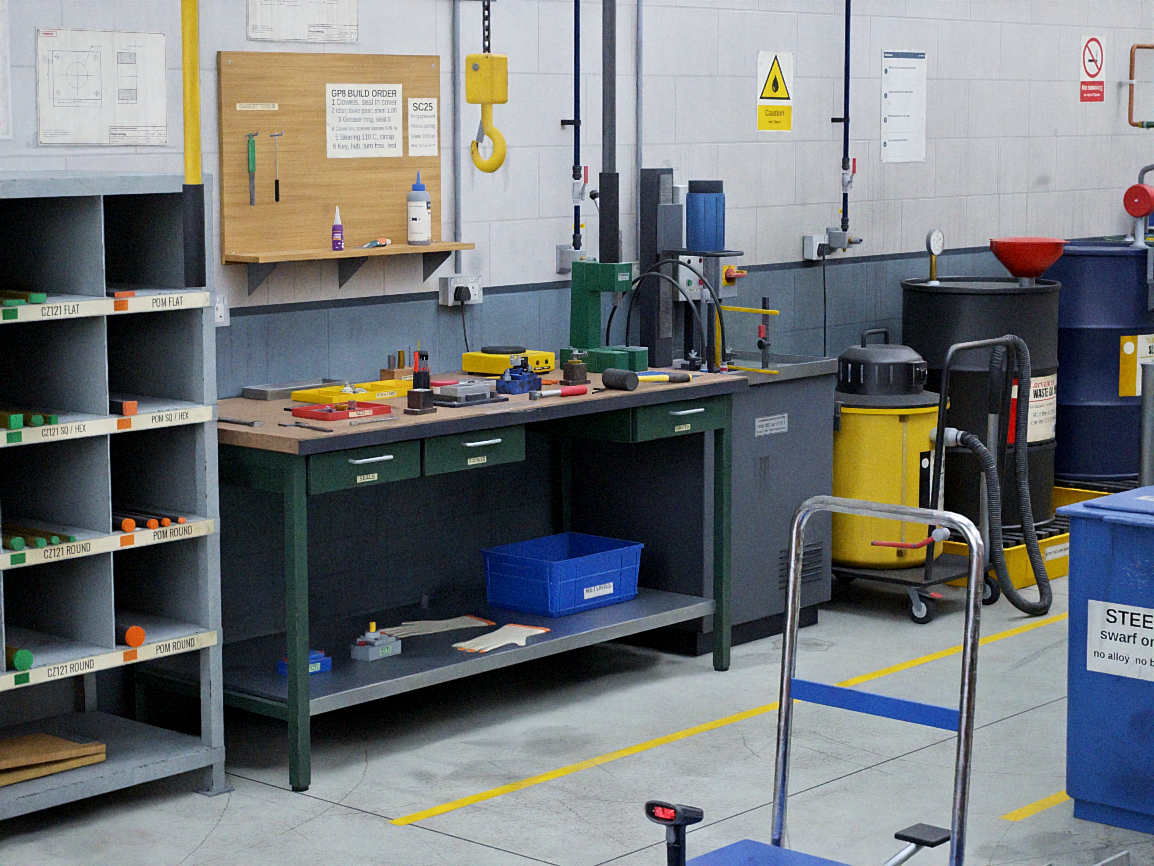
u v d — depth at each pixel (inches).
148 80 248.98
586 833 222.51
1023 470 323.20
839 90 340.94
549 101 295.54
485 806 231.10
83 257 221.42
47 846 218.72
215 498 232.06
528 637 265.15
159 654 228.38
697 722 262.50
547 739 255.50
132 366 237.86
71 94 241.89
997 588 322.41
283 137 262.50
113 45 245.25
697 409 274.88
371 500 278.66
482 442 248.37
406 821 226.20
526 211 294.17
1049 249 334.86
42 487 229.28
